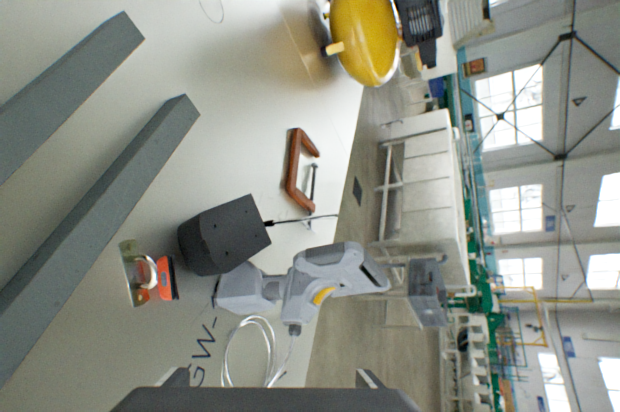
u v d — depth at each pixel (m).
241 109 0.743
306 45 1.091
